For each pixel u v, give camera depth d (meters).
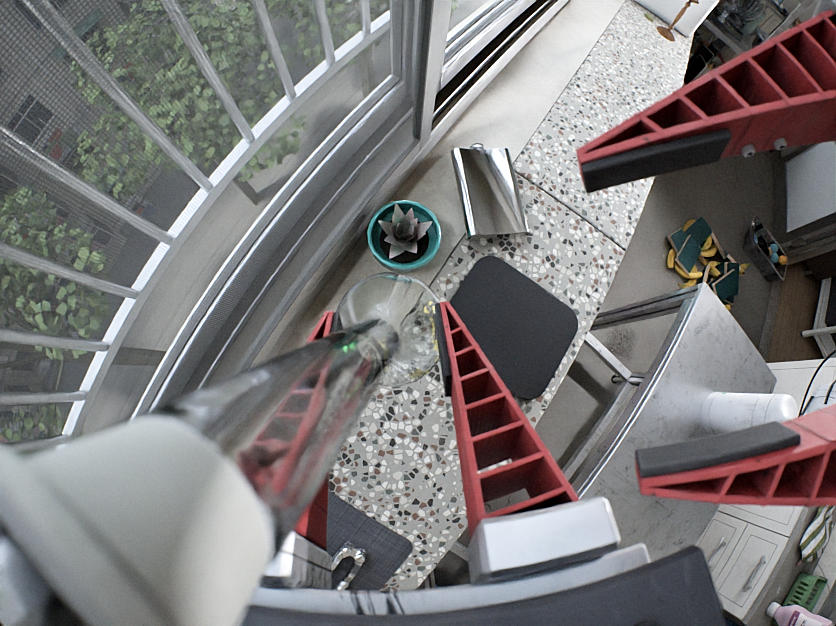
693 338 0.601
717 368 0.593
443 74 0.415
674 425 0.567
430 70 0.291
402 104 0.306
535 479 0.077
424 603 0.050
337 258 0.416
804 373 0.835
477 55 0.483
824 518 0.500
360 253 0.446
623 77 0.539
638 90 0.536
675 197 1.581
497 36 0.496
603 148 0.056
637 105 0.527
